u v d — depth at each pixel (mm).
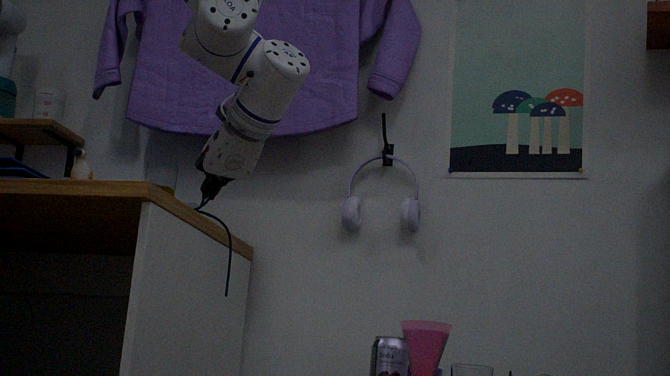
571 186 2382
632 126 2383
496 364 2328
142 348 1963
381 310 2412
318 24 2516
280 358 2439
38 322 2595
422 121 2496
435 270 2406
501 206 2407
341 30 2494
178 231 2100
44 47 2771
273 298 2476
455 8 2542
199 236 2200
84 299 2582
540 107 2438
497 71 2480
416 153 2481
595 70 2432
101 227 2256
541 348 2315
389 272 2429
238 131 2206
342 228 2478
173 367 2095
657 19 2260
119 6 2617
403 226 2399
